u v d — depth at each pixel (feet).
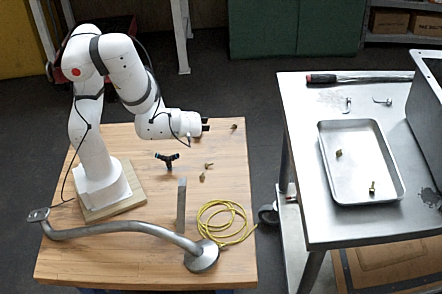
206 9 9.401
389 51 8.815
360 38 8.688
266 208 5.415
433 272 3.931
